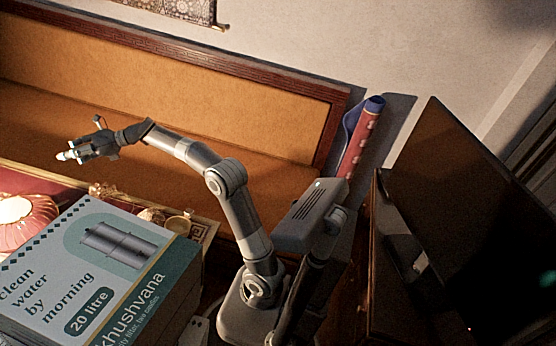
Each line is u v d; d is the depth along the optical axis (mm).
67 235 713
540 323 995
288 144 2171
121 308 625
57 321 590
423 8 1625
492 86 1786
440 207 1378
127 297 642
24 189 1453
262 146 2225
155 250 725
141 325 610
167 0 1830
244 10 1807
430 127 1428
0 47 2160
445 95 1869
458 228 1288
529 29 1588
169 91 2103
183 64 1974
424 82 1848
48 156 1900
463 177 1263
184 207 1815
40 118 2120
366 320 1473
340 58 1862
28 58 2169
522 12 1551
